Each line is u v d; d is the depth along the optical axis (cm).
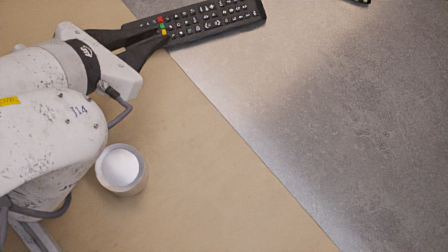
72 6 90.9
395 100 88.5
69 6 90.8
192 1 91.0
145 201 85.5
